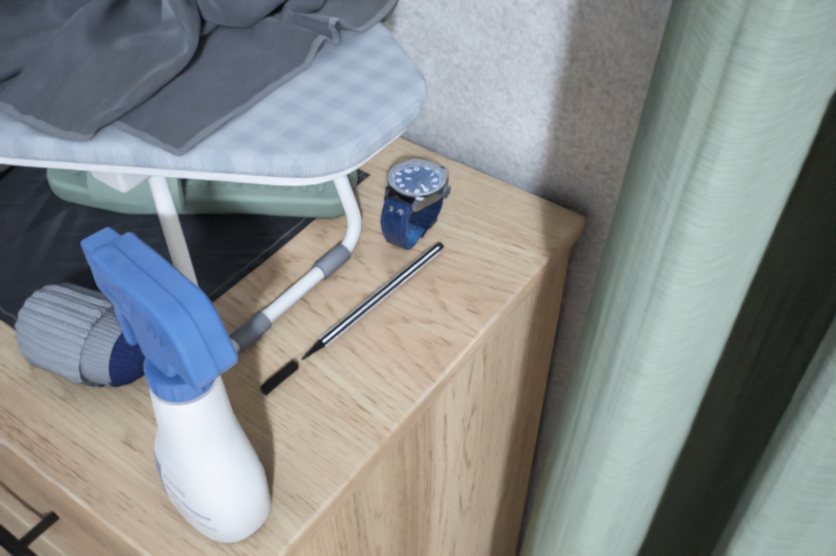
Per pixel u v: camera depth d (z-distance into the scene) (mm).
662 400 439
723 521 679
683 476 604
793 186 392
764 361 540
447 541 826
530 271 672
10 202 726
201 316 390
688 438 548
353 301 647
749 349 518
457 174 759
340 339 620
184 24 483
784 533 412
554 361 883
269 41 514
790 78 303
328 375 596
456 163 771
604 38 628
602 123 673
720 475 637
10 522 762
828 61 316
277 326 629
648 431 458
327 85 489
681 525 678
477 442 767
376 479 598
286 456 549
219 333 397
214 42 518
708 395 519
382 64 505
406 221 652
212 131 452
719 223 348
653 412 443
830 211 451
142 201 695
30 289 653
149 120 459
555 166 728
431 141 801
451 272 670
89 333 561
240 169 447
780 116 316
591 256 764
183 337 385
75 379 569
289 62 504
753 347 519
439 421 657
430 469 689
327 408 576
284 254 684
